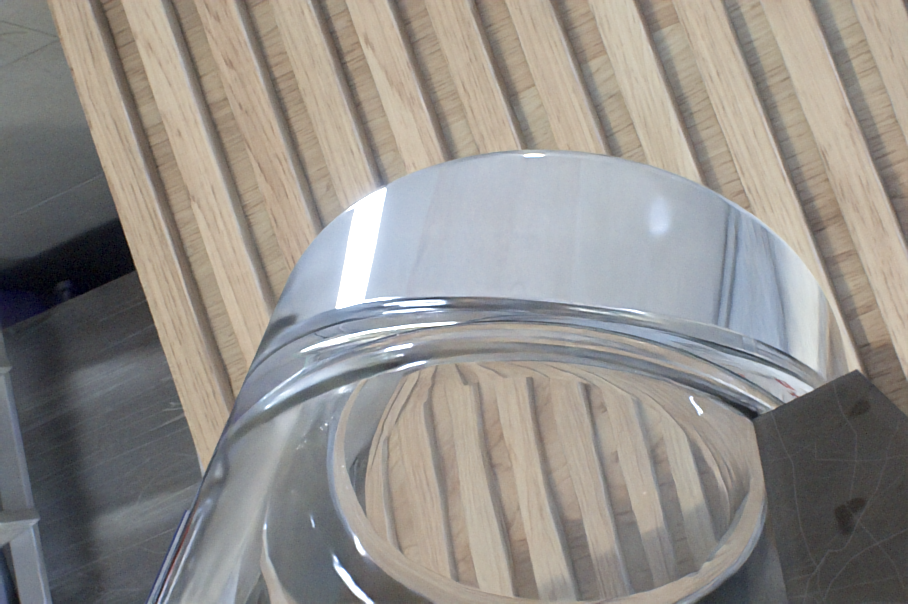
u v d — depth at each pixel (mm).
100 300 3496
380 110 1602
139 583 3457
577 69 1538
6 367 3404
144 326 3468
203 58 1652
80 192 3434
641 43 1514
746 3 1512
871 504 87
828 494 89
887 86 1456
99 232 3716
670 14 1530
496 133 1548
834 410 94
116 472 3477
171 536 3441
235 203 1627
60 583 3505
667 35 1530
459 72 1559
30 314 3927
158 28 1642
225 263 1617
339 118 1590
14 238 3562
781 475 92
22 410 3538
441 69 1586
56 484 3513
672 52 1528
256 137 1612
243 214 1633
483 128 1552
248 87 1615
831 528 87
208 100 1650
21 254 3676
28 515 3369
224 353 1639
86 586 3489
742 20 1512
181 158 1632
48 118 3016
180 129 1633
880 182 1458
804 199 1494
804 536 88
